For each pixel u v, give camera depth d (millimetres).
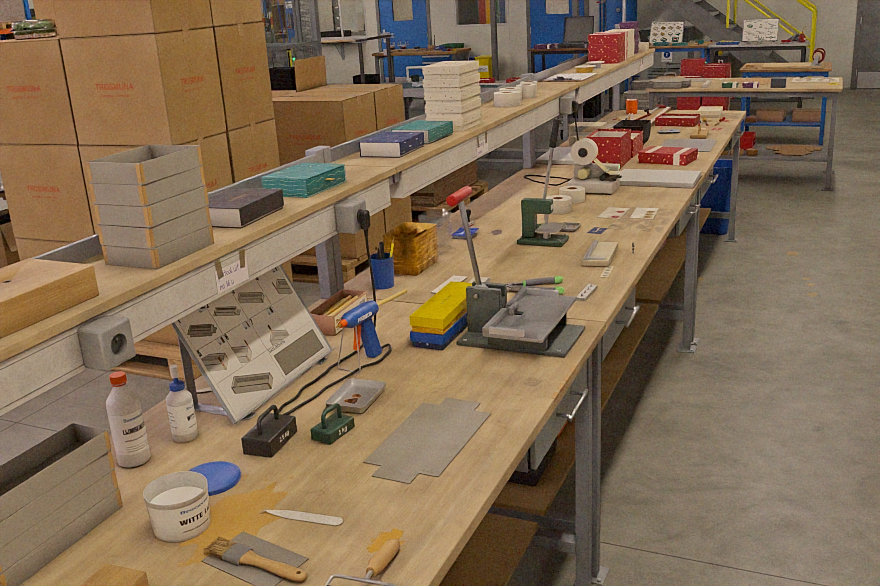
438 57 12918
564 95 4067
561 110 4004
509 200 3832
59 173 4424
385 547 1459
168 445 1901
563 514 2774
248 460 1820
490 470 1728
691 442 3539
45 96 4294
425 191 6921
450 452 1800
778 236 6146
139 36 3943
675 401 3885
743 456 3412
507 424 1903
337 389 2121
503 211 3656
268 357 2130
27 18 21228
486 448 1811
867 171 7885
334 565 1470
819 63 8898
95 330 1481
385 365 2239
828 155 7230
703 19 12575
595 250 2996
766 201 7077
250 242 1934
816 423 3619
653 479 3298
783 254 5758
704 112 5659
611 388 3555
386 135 2791
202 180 1811
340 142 5491
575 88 4214
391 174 2519
